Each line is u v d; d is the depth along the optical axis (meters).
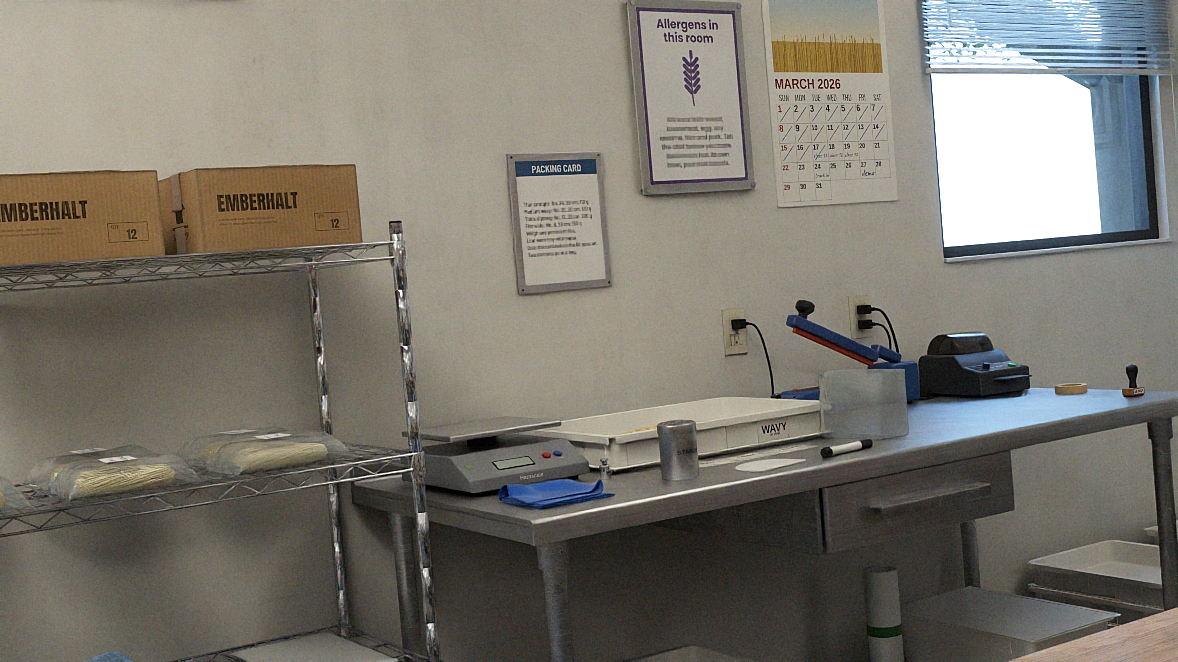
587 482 2.655
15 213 2.262
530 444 2.725
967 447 2.832
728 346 3.470
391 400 2.988
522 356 3.162
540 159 3.185
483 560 3.101
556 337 3.211
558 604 2.372
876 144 3.750
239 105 2.821
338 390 2.924
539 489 2.527
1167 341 4.408
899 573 3.776
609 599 3.277
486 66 3.124
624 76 3.322
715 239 3.460
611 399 3.289
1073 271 4.175
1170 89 4.434
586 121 3.263
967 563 3.787
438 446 2.824
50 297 2.622
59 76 2.637
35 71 2.614
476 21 3.112
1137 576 3.963
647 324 3.347
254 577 2.823
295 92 2.884
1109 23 4.246
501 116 3.142
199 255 2.311
